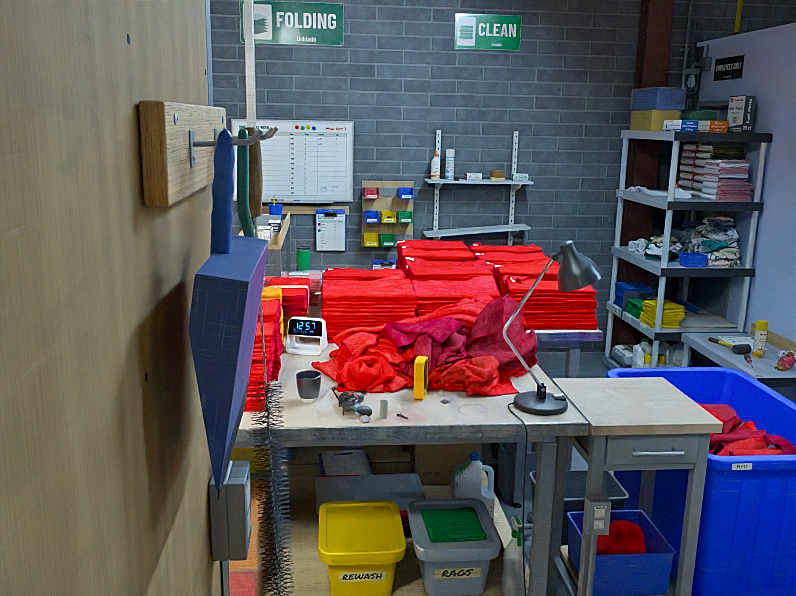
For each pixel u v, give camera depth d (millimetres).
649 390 2702
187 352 871
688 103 5884
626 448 2427
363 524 2712
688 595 2585
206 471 1007
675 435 2433
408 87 5662
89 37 512
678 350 5375
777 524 2660
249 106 4342
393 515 2766
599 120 5849
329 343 3191
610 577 2598
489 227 5860
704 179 5002
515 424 2373
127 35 608
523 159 5862
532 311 3465
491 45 5645
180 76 830
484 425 2364
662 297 4971
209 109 881
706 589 2713
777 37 4769
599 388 2712
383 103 5671
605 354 5932
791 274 4627
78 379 488
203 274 672
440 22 5581
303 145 5670
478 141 5799
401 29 5566
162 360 738
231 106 5576
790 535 2671
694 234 5205
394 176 5800
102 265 541
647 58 5627
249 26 4245
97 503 529
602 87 5794
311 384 2482
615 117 5855
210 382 692
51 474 440
